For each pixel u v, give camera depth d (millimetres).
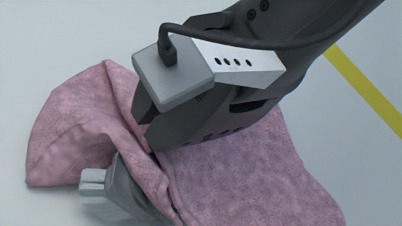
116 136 636
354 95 799
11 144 733
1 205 703
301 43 431
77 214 706
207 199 652
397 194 749
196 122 566
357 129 779
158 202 609
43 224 698
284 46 427
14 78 768
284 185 685
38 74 773
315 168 753
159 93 450
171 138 589
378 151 770
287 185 686
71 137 670
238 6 557
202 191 655
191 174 659
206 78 451
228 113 572
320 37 437
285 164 705
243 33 548
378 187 750
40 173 692
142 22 816
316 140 769
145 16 820
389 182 754
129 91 683
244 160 700
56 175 690
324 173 752
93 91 734
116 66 733
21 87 764
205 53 465
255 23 537
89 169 677
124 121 711
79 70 780
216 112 557
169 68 456
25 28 798
